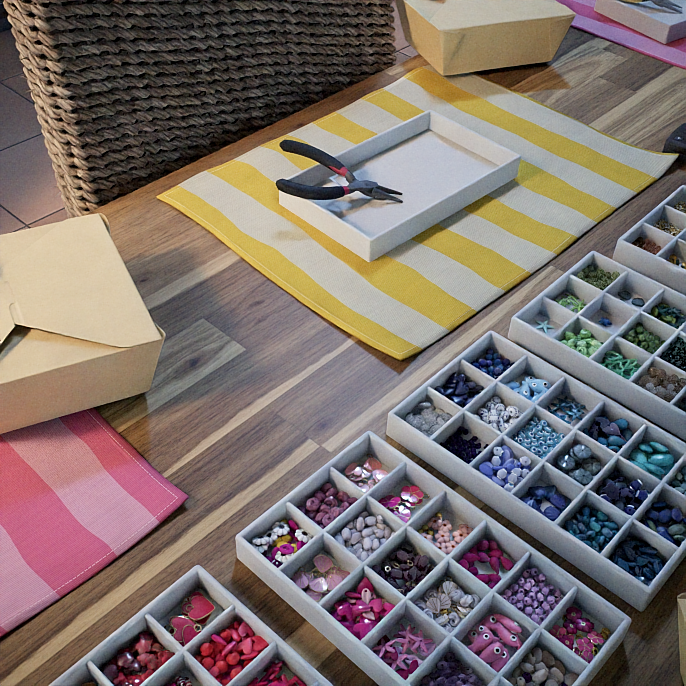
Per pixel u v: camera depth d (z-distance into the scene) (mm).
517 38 1045
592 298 761
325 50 1028
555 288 756
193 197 864
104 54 826
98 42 817
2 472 620
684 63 1110
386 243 805
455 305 760
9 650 526
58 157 848
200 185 880
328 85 1058
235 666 513
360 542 577
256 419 664
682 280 778
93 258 696
